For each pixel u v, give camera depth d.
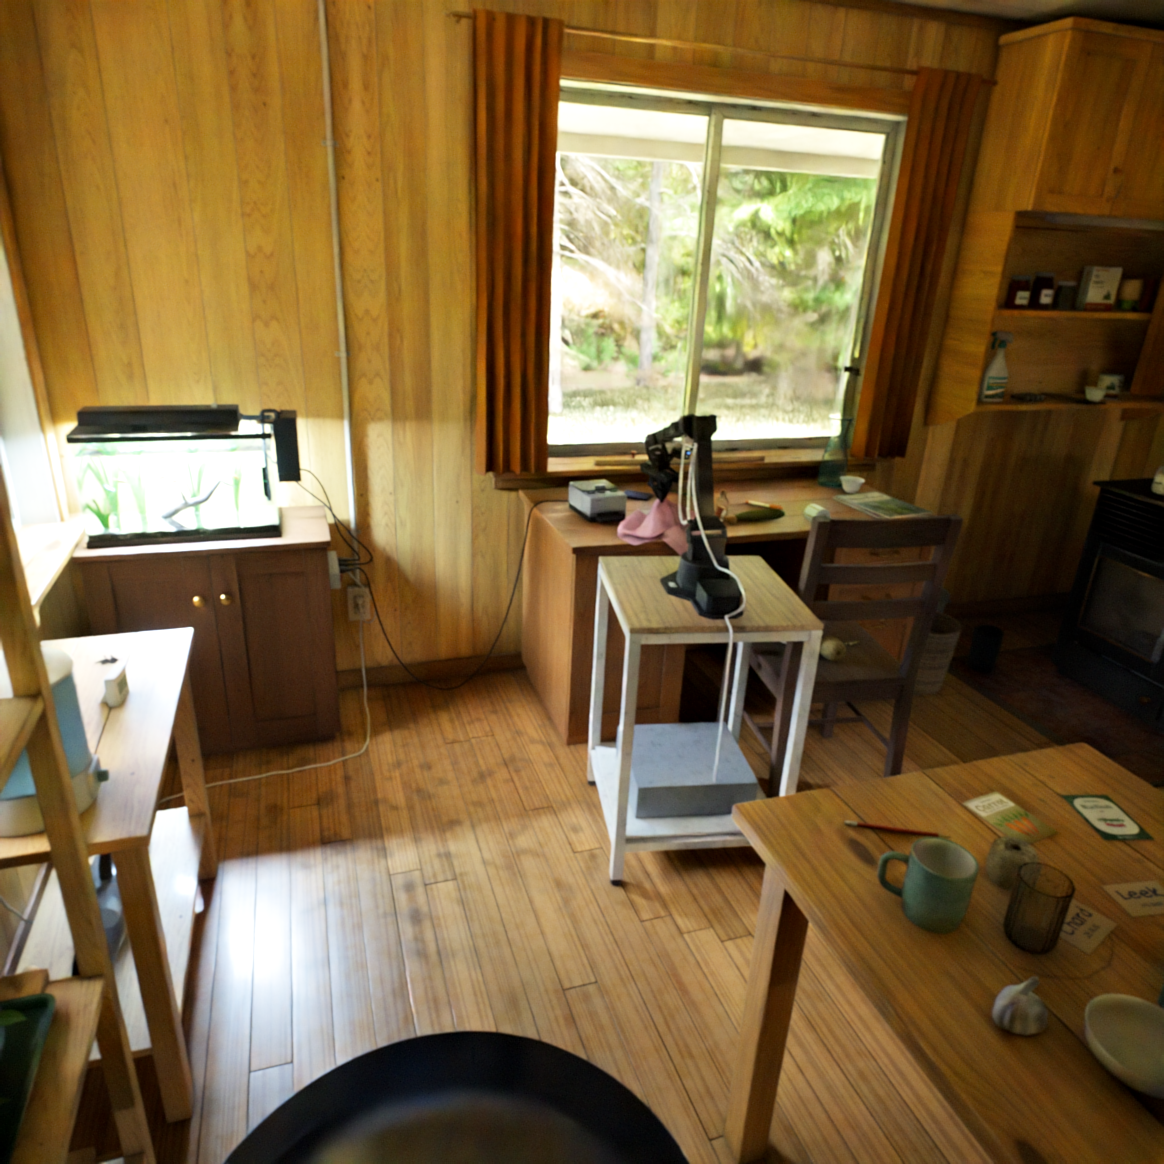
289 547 2.459
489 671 3.270
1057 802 1.396
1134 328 3.642
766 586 2.203
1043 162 2.867
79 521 2.500
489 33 2.401
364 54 2.404
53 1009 1.173
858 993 1.927
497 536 3.083
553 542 2.714
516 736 2.863
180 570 2.398
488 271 2.645
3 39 2.149
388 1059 1.140
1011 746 2.939
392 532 2.953
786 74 2.793
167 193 2.380
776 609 2.064
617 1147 1.118
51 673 1.276
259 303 2.556
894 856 1.131
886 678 2.395
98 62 2.226
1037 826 1.330
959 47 2.944
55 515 2.470
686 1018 1.844
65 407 2.497
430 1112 1.173
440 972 1.931
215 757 2.674
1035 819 1.347
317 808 2.462
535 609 3.002
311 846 2.308
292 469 2.503
